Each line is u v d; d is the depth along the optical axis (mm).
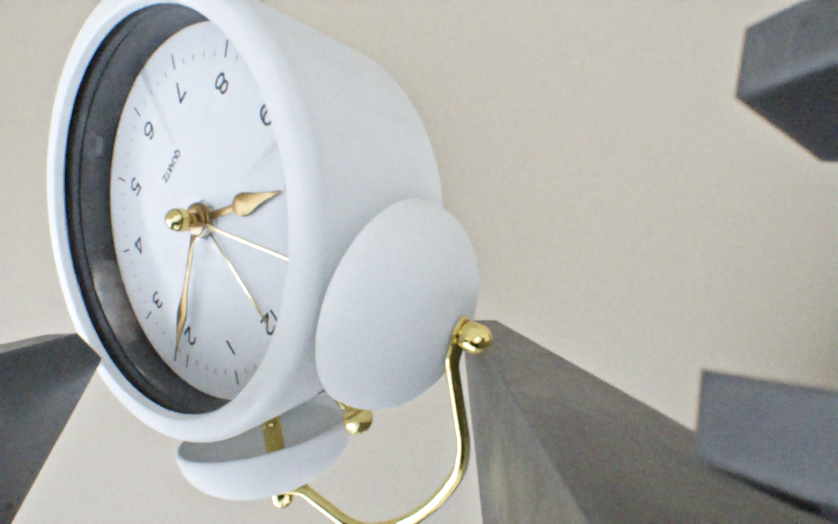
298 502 145
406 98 95
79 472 142
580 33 141
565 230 144
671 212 145
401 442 145
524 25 140
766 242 146
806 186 146
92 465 142
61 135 100
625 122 143
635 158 143
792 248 146
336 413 113
